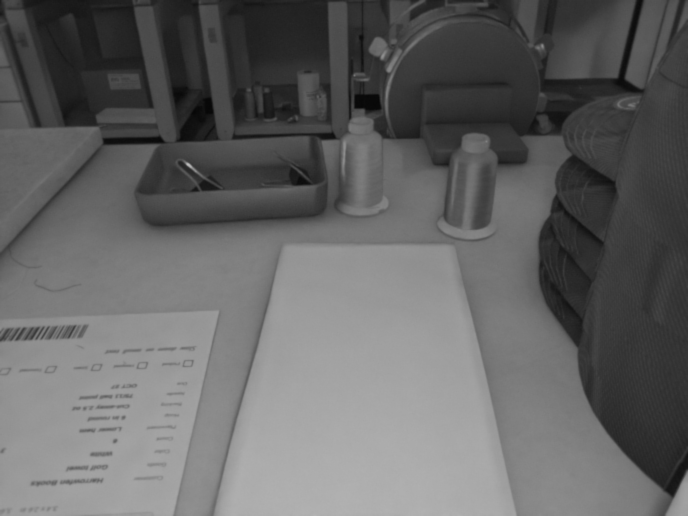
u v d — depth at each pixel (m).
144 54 2.458
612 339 0.260
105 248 0.421
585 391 0.290
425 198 0.480
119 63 2.892
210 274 0.390
